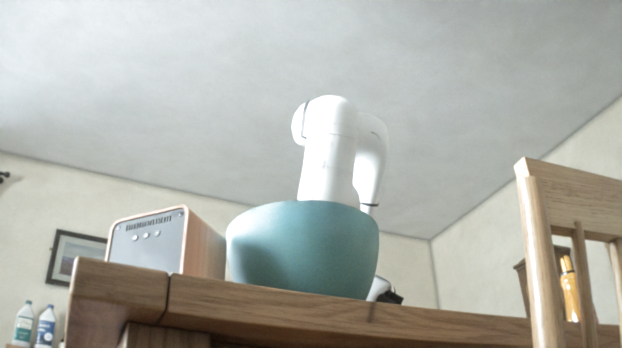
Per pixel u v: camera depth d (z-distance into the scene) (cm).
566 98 282.4
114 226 54.9
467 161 331.5
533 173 51.6
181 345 42.1
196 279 41.8
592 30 239.9
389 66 259.6
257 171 332.8
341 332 45.0
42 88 260.5
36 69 248.7
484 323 52.5
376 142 92.5
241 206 364.4
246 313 42.1
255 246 55.8
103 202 320.2
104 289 37.9
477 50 251.5
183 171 329.9
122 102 273.5
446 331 49.9
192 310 40.3
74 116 280.8
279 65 256.6
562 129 306.2
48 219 298.2
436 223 400.1
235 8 226.2
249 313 42.2
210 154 315.9
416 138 309.7
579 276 48.0
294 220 55.3
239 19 231.5
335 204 57.0
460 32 241.6
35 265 281.0
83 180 321.3
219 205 357.1
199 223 53.4
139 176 332.9
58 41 234.7
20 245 282.4
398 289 386.4
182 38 238.9
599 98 282.7
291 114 287.9
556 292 44.8
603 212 52.7
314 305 45.2
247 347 47.1
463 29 240.1
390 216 387.8
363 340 47.2
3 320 257.5
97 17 224.9
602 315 262.3
